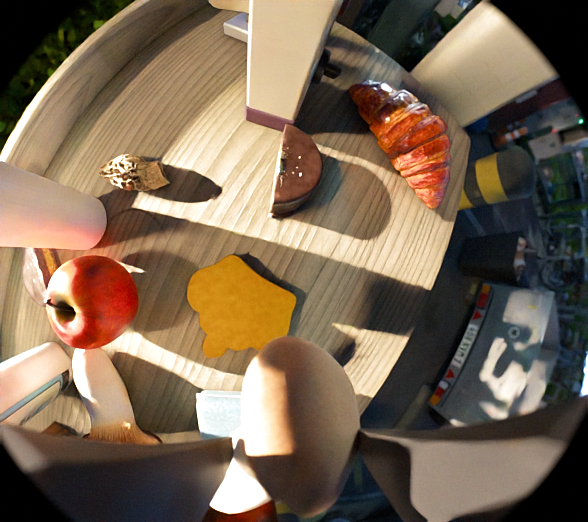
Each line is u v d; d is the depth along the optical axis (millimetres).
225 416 127
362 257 170
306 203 157
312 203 158
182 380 144
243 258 149
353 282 169
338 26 153
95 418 89
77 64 68
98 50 75
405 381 1264
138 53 111
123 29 77
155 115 125
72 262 80
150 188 125
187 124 132
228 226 146
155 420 139
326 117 156
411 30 379
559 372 2459
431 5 253
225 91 136
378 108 134
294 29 57
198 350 146
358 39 159
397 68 172
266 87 100
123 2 228
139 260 133
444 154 130
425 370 1308
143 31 94
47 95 64
